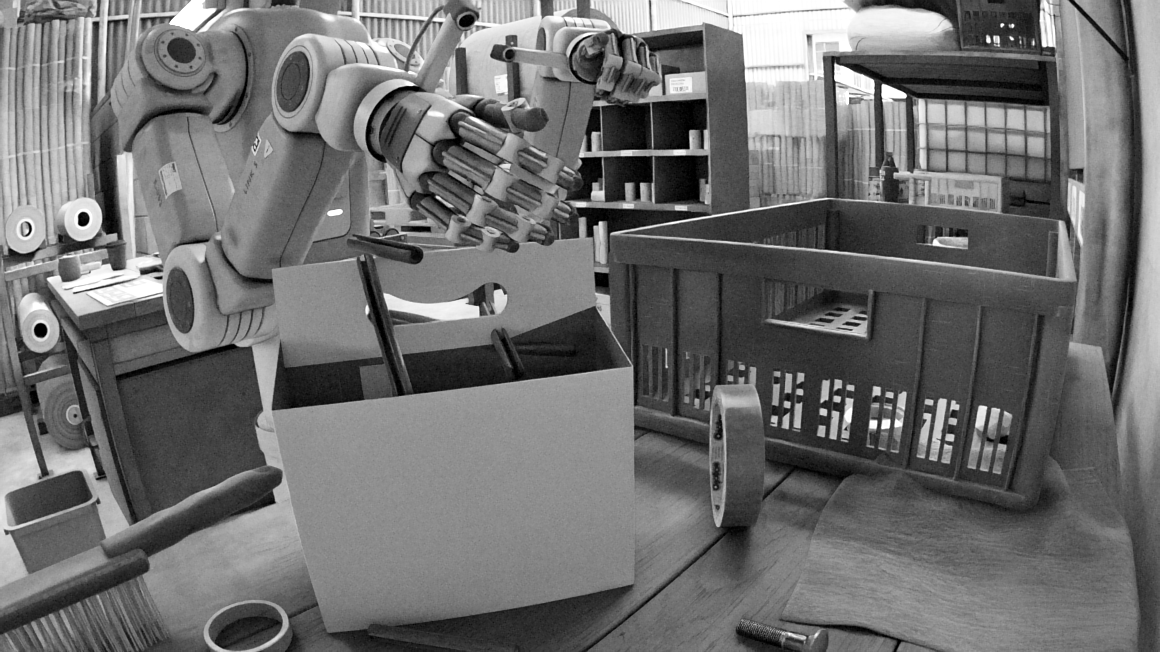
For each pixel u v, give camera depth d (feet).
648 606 1.271
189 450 5.101
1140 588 1.372
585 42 1.422
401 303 17.241
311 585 1.340
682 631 1.185
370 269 1.210
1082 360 2.469
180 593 1.254
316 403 1.287
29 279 9.855
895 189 11.008
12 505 4.154
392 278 1.274
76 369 6.955
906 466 1.577
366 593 1.183
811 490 1.683
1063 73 10.283
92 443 6.905
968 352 1.422
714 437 1.680
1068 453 1.662
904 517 1.469
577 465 1.241
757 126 19.966
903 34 9.209
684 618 1.224
